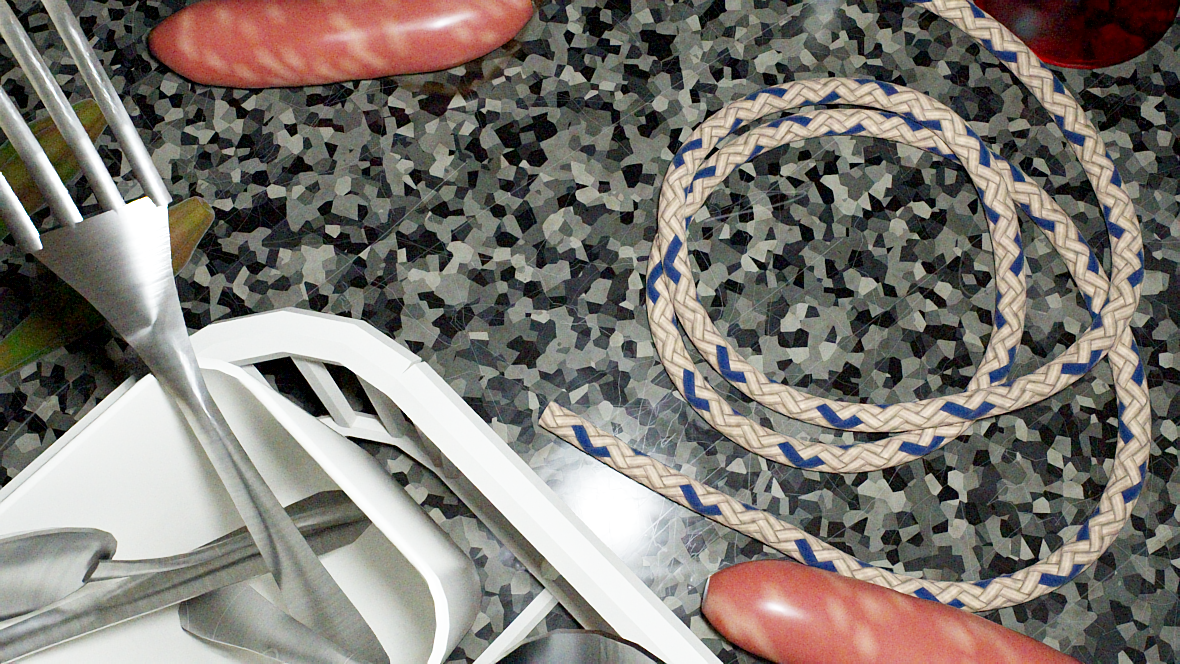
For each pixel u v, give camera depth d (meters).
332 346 0.200
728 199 0.294
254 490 0.175
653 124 0.300
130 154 0.143
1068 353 0.265
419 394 0.197
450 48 0.284
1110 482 0.267
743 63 0.305
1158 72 0.305
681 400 0.278
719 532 0.268
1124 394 0.272
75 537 0.159
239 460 0.169
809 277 0.287
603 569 0.189
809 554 0.258
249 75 0.283
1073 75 0.305
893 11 0.310
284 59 0.278
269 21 0.276
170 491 0.195
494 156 0.297
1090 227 0.292
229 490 0.173
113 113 0.139
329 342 0.200
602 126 0.300
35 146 0.136
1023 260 0.280
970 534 0.268
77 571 0.166
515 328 0.283
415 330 0.283
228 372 0.157
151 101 0.301
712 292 0.286
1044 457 0.274
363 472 0.185
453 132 0.299
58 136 0.280
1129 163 0.297
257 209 0.292
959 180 0.295
